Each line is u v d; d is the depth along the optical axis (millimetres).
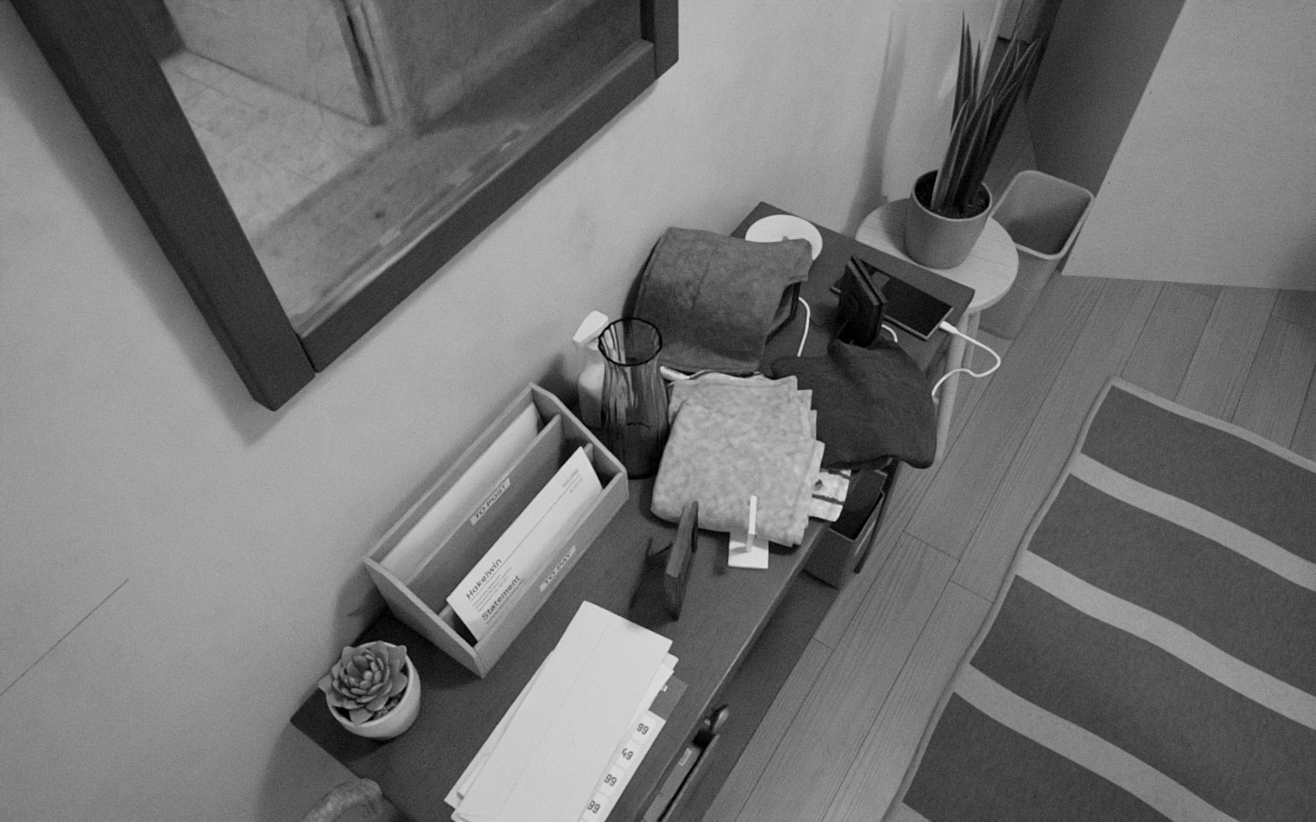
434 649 957
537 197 901
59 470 585
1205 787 1622
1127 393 2150
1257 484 1997
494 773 871
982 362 2222
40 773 686
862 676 1755
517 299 953
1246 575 1868
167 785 820
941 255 1724
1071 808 1603
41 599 617
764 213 1361
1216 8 1807
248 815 956
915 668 1763
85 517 618
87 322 556
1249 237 2240
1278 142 2026
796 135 1421
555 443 1019
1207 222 2218
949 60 1998
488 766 875
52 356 547
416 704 885
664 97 1024
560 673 931
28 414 550
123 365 591
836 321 1229
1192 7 1809
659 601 986
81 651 667
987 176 2642
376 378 815
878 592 1860
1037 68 2966
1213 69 1908
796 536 999
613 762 881
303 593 865
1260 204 2161
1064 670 1753
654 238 1161
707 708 919
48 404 558
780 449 1029
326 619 917
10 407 539
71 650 659
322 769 1045
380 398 832
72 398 570
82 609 651
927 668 1763
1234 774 1634
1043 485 2009
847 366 1108
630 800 864
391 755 892
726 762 1496
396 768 885
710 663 944
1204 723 1689
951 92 2142
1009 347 2250
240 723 872
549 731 895
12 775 664
